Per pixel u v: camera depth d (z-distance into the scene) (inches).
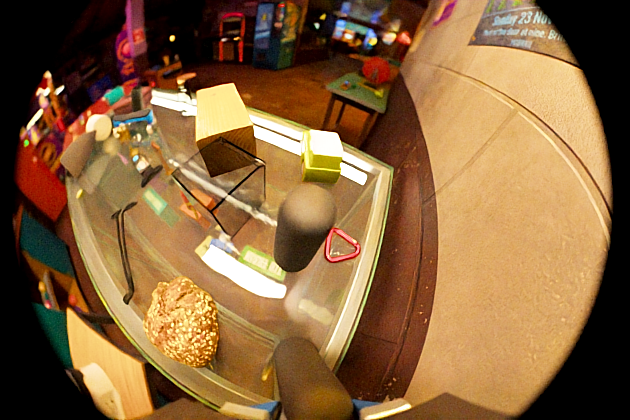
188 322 4.52
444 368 2.25
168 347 3.52
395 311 6.48
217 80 101.54
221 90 10.69
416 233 8.40
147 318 4.10
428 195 8.73
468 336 2.36
